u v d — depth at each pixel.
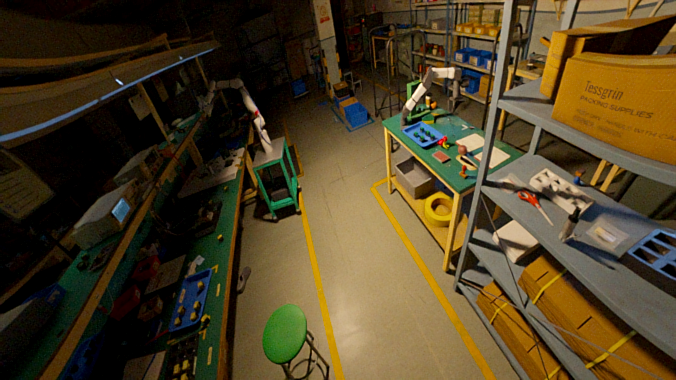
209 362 0.920
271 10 7.000
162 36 1.876
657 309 0.516
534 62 2.263
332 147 3.642
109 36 2.892
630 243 0.646
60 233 2.586
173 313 1.116
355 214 2.443
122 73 1.156
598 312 0.746
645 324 0.502
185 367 0.881
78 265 1.044
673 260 0.547
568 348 0.786
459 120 1.756
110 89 1.005
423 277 1.747
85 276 1.012
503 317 1.156
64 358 0.727
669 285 0.526
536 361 0.965
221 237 1.475
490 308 1.246
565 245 0.723
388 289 1.760
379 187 2.650
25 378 0.653
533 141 1.070
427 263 1.821
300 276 2.066
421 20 4.530
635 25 0.529
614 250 0.649
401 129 1.860
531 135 2.582
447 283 1.658
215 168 2.305
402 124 1.892
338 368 1.459
